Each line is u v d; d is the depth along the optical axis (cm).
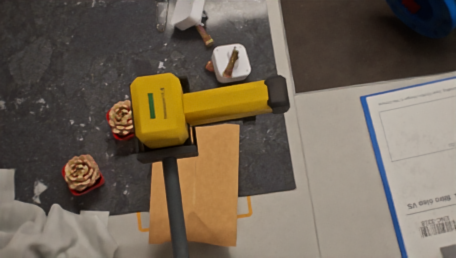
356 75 194.2
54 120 97.5
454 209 94.3
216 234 87.6
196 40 100.0
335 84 193.7
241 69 96.0
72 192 90.3
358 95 98.4
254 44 99.9
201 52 99.6
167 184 62.9
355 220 94.5
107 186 95.4
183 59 99.4
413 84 98.8
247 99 59.6
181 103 58.9
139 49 99.8
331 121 97.6
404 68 194.6
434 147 96.2
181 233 61.9
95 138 96.9
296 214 94.8
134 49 99.8
